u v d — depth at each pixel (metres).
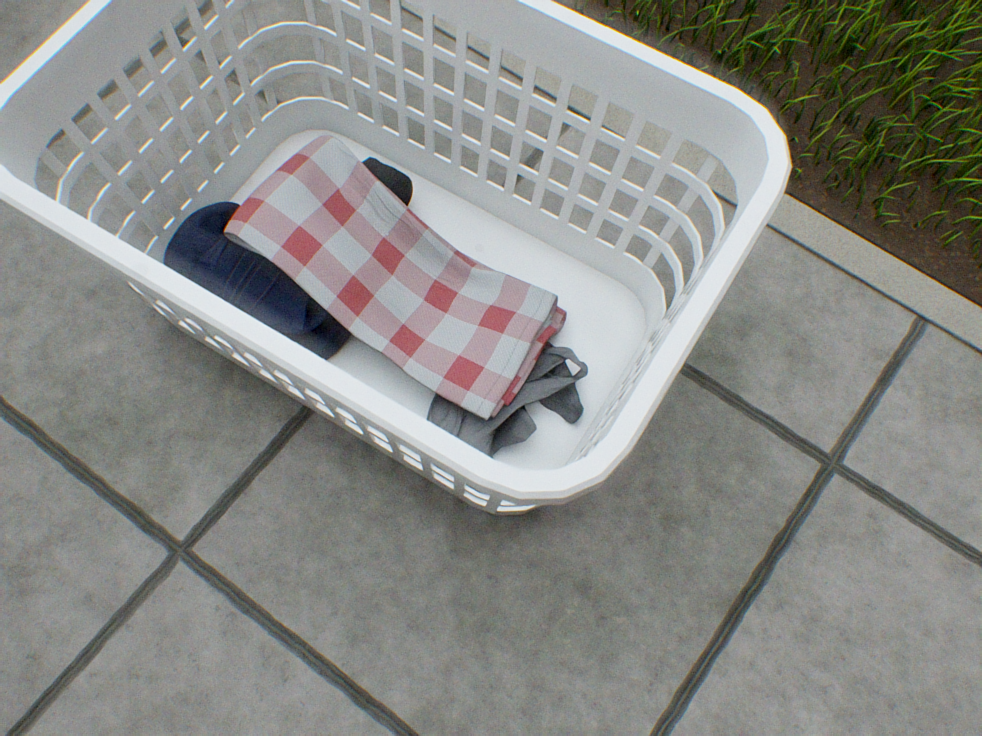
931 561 0.904
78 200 1.046
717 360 0.984
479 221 1.039
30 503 0.909
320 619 0.871
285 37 1.145
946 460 0.946
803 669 0.862
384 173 0.986
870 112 1.111
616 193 1.065
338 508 0.913
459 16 0.855
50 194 1.049
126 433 0.939
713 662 0.863
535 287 0.957
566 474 0.638
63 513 0.906
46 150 0.808
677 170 0.853
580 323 0.992
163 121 1.091
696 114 0.795
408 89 1.117
